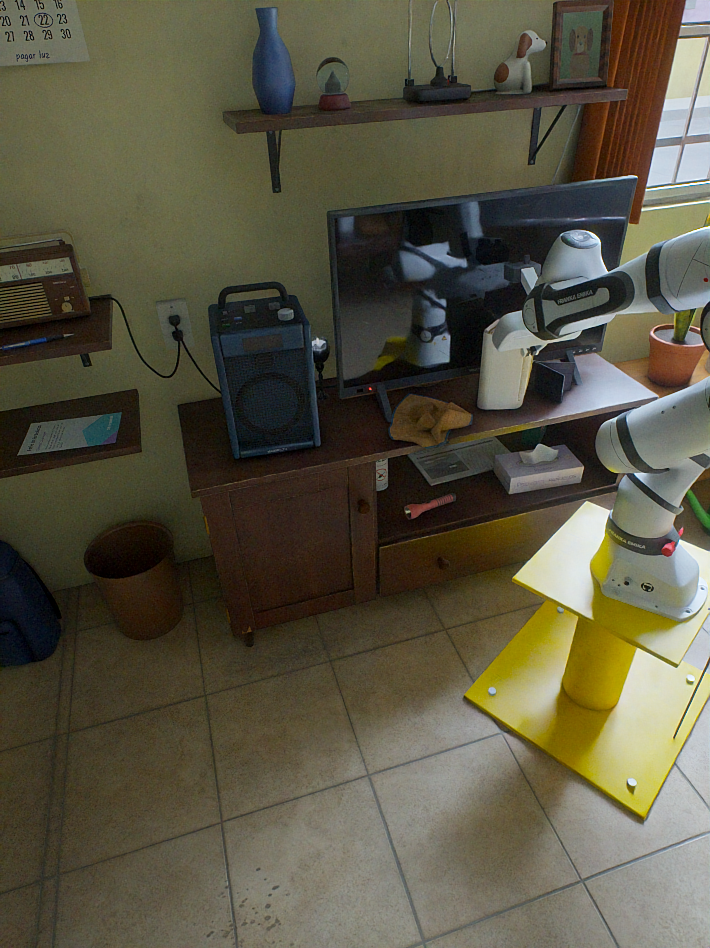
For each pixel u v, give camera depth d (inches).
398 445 56.57
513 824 51.76
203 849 51.17
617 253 59.91
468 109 51.08
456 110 50.85
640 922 45.93
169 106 51.66
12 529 69.21
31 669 66.35
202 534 77.18
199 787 55.33
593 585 50.88
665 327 73.61
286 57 47.87
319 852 50.62
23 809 54.43
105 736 59.71
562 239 45.74
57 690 64.10
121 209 54.83
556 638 66.22
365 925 46.45
